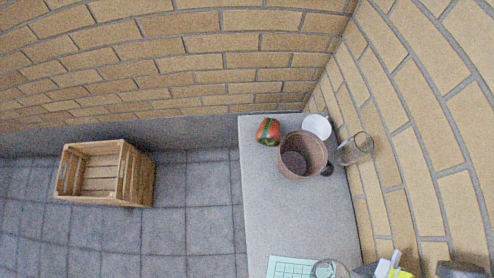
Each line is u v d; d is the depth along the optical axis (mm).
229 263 1002
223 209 1137
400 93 338
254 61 614
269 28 498
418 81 285
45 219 995
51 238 947
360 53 450
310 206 521
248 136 608
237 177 1227
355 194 516
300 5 434
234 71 651
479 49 161
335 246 473
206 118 932
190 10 427
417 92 291
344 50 522
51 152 1149
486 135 167
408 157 323
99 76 578
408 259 299
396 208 352
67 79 556
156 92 708
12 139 883
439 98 247
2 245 837
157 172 1214
